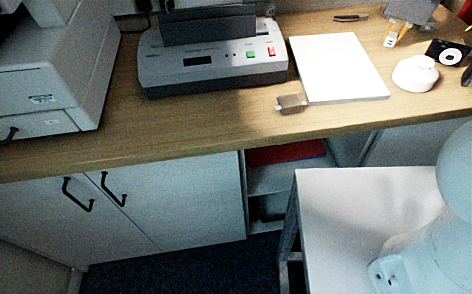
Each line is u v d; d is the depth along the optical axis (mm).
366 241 522
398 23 913
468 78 684
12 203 724
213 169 741
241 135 636
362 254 508
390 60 791
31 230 862
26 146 638
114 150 622
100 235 974
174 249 1215
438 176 251
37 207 759
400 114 659
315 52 798
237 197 897
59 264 1146
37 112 585
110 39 803
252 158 1043
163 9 883
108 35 792
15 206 737
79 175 670
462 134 234
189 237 1123
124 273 1273
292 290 1204
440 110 662
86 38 653
